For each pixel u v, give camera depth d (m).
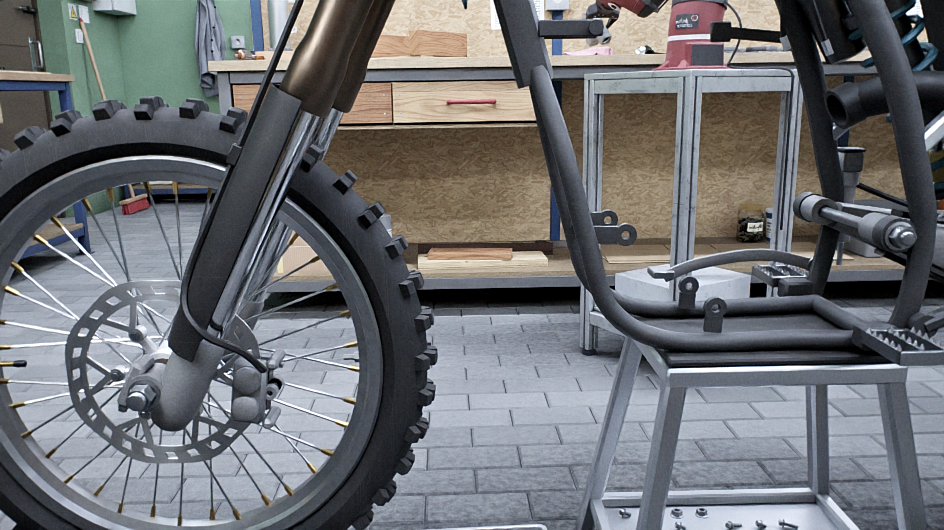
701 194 3.152
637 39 3.010
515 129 3.080
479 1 2.968
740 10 2.992
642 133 3.092
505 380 2.064
